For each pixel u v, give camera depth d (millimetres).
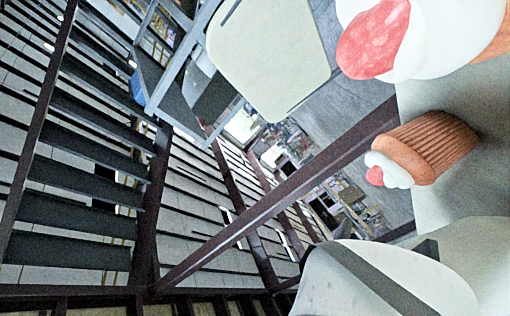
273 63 503
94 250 1875
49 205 1658
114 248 2026
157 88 917
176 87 1605
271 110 633
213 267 9267
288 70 528
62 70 1606
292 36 458
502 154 178
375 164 233
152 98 938
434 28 63
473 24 58
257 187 20746
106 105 10345
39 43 9414
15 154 5769
